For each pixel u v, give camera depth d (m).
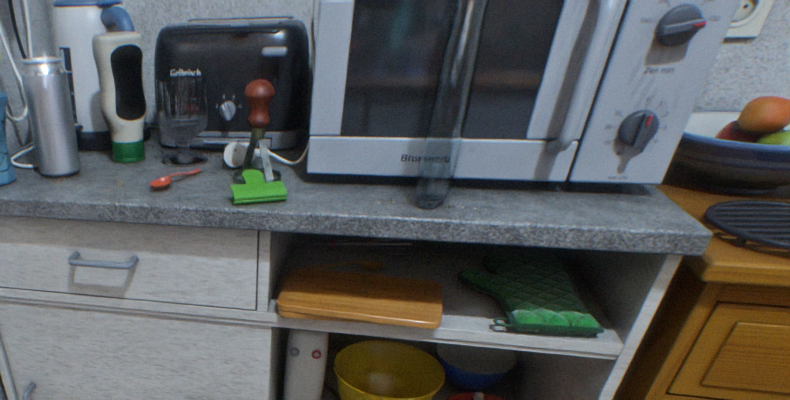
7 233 0.889
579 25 0.638
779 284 0.648
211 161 0.941
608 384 0.777
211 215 0.755
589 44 0.611
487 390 1.188
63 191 0.834
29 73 0.806
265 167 0.802
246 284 0.833
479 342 0.795
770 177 0.778
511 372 1.129
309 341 1.039
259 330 0.882
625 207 0.692
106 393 1.044
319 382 1.091
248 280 0.828
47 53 1.134
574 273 0.919
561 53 0.657
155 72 0.964
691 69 0.635
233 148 0.879
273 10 1.019
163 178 0.832
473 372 1.110
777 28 0.866
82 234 0.856
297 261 0.999
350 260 0.994
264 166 0.801
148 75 1.136
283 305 0.824
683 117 0.661
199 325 0.906
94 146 1.025
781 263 0.642
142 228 0.824
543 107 0.690
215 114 0.960
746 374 0.732
